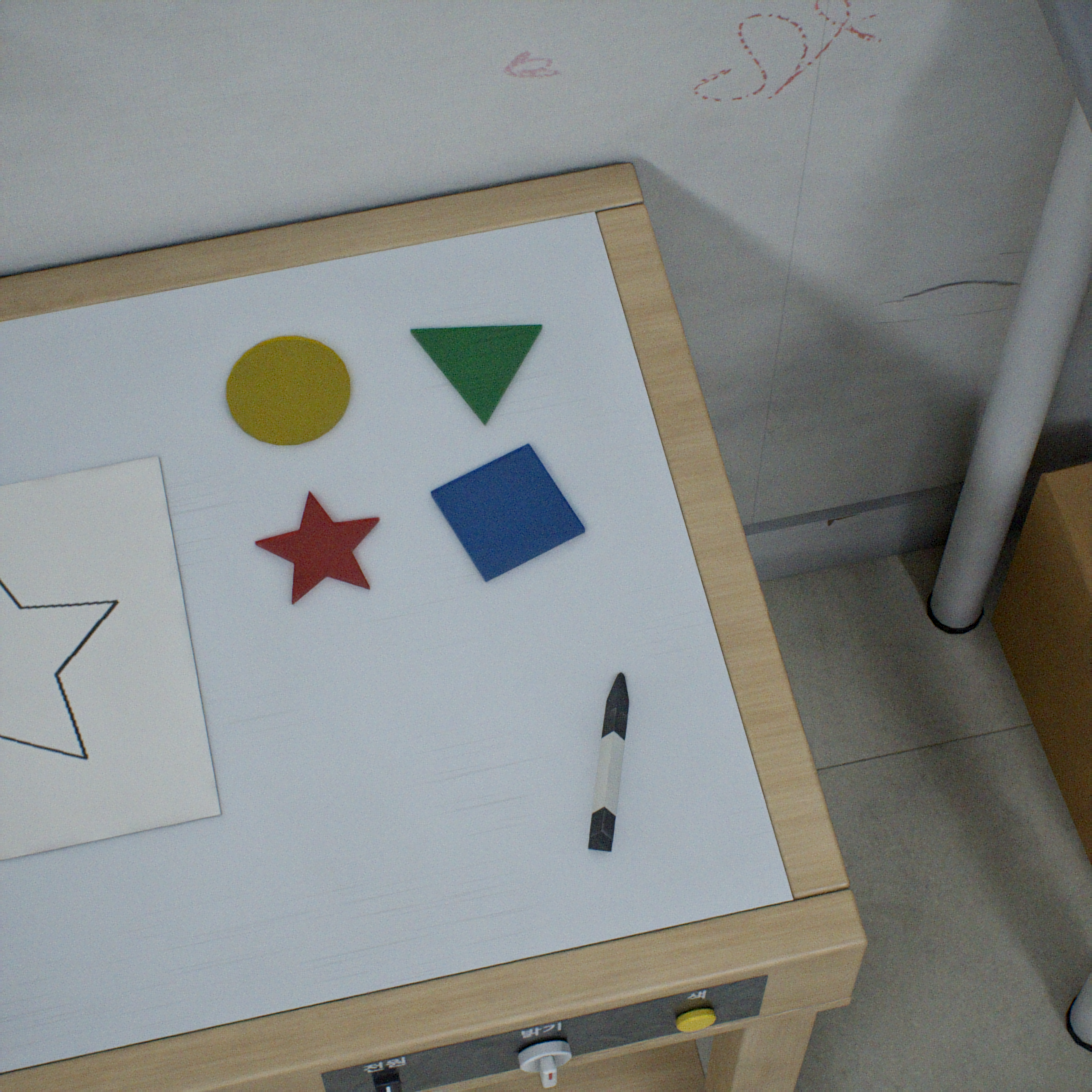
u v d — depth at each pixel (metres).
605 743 1.243
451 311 1.374
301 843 1.222
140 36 1.259
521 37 1.326
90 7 1.233
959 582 1.839
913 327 1.670
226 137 1.342
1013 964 1.777
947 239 1.587
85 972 1.190
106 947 1.196
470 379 1.352
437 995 1.184
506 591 1.290
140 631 1.277
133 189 1.362
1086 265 1.491
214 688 1.263
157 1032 1.176
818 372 1.693
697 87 1.396
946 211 1.559
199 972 1.190
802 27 1.372
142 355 1.360
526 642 1.275
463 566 1.297
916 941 1.785
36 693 1.260
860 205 1.532
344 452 1.330
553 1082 1.216
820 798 1.232
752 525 1.859
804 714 1.872
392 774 1.240
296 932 1.200
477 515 1.311
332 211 1.419
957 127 1.485
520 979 1.187
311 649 1.273
